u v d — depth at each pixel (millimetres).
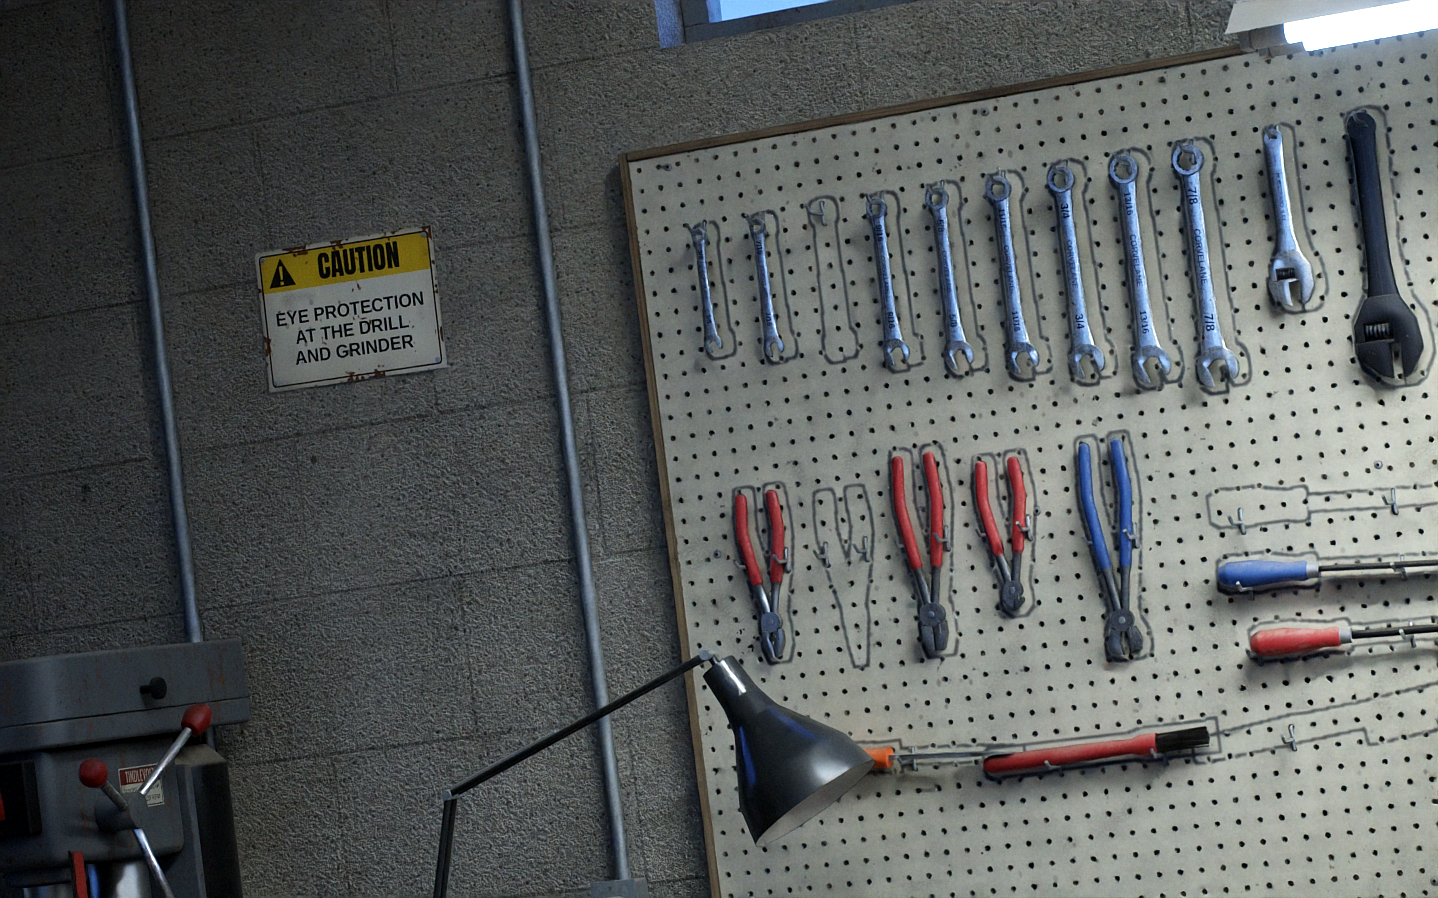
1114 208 4626
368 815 5005
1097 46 4660
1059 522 4650
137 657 4749
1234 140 4575
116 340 5137
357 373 5008
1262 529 4563
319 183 5032
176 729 4815
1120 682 4623
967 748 4691
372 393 5004
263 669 5059
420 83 4979
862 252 4739
